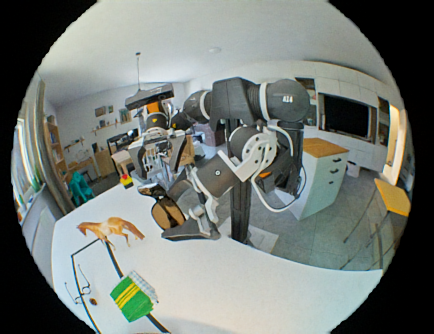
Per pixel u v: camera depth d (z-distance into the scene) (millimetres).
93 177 2730
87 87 1607
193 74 3664
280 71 2465
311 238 923
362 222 706
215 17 845
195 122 474
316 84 1795
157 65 2265
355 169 1586
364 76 704
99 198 604
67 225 333
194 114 410
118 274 217
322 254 705
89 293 97
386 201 191
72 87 1113
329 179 1012
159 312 140
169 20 774
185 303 176
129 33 745
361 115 1364
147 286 204
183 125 449
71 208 1027
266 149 161
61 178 1076
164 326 102
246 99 278
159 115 285
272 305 144
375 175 1277
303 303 114
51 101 795
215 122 362
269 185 224
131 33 766
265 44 1573
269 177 213
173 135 272
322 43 821
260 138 162
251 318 124
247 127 194
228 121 364
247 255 299
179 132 282
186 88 4646
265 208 1496
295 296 143
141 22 624
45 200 545
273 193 1737
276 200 1590
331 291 97
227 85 288
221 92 308
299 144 262
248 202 482
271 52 1901
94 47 588
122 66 1635
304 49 1327
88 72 1086
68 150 1916
